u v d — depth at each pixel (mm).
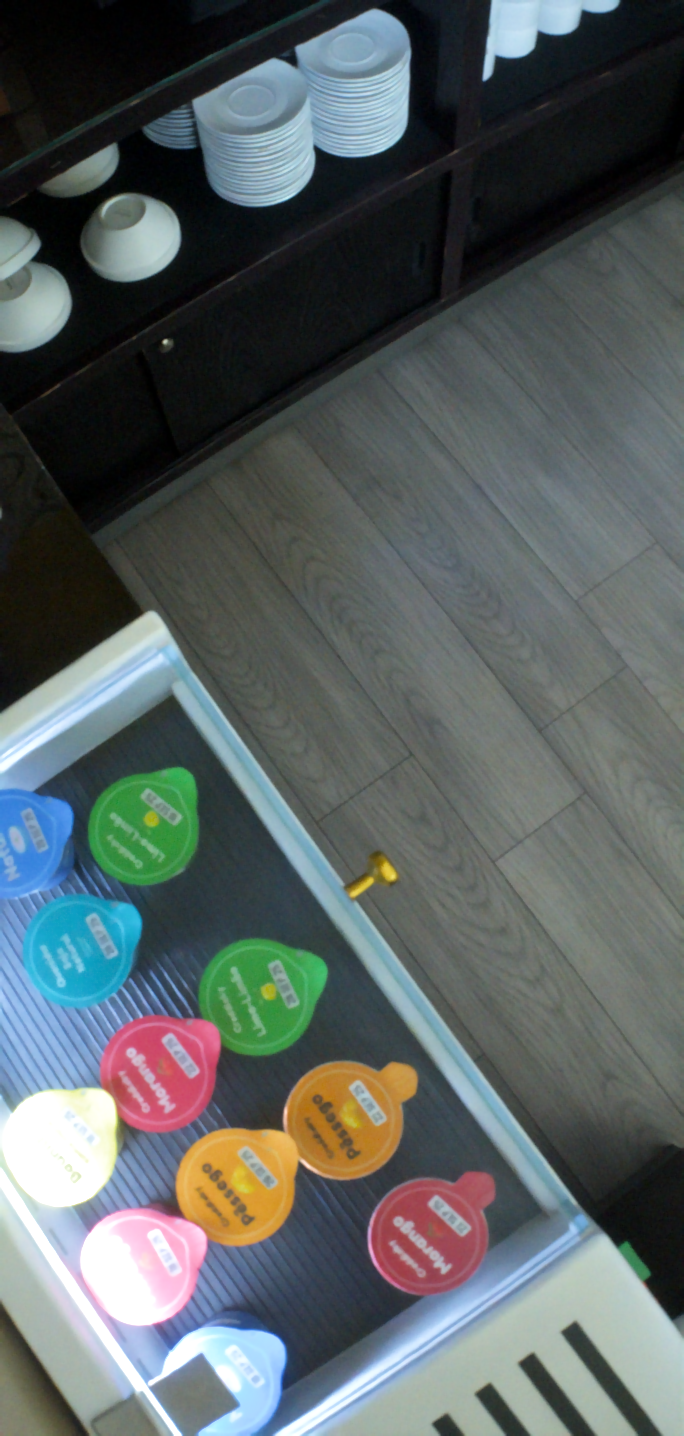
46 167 967
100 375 1314
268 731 1701
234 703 1716
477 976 1581
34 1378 550
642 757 1662
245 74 1234
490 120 1369
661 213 1954
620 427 1824
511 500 1793
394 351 1857
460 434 1832
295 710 1708
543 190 1647
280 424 1831
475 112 1303
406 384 1865
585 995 1565
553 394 1848
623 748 1667
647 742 1668
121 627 809
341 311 1563
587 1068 1534
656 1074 1526
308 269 1416
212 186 1328
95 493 1614
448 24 1169
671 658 1704
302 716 1705
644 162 1762
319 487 1815
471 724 1689
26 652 807
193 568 1784
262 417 1668
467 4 1112
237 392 1581
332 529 1792
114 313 1300
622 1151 1497
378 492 1808
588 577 1749
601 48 1402
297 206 1335
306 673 1724
